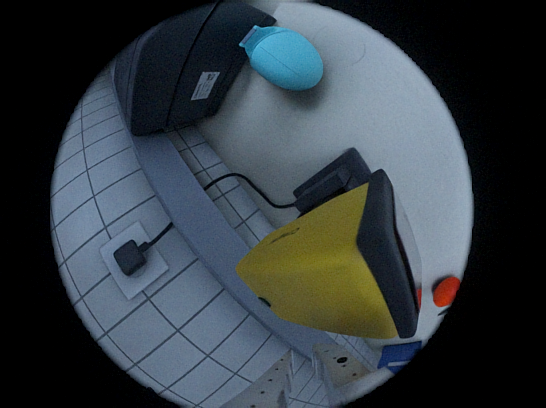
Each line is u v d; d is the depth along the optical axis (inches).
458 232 4.21
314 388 8.26
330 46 4.66
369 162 6.86
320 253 2.11
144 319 6.10
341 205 3.02
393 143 5.60
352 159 6.76
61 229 4.44
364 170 6.63
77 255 4.89
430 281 6.31
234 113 10.15
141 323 5.88
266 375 2.01
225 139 11.83
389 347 10.70
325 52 5.02
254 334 8.99
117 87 5.76
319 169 8.81
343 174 6.28
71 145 5.79
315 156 8.57
